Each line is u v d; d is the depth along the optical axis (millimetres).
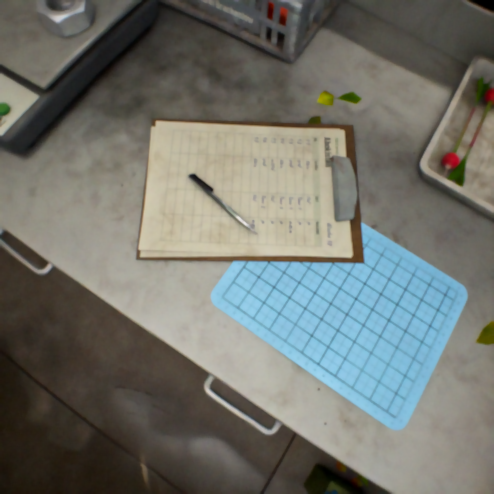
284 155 568
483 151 598
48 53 518
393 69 645
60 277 1380
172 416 1250
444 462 450
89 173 552
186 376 1293
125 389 1269
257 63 633
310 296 505
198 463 1208
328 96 615
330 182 557
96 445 1208
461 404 473
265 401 464
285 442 1242
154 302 496
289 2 524
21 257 605
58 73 512
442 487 440
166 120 580
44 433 1208
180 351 478
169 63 625
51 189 541
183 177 547
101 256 512
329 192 551
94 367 1286
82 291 1368
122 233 524
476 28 597
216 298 498
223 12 613
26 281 1368
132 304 494
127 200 541
